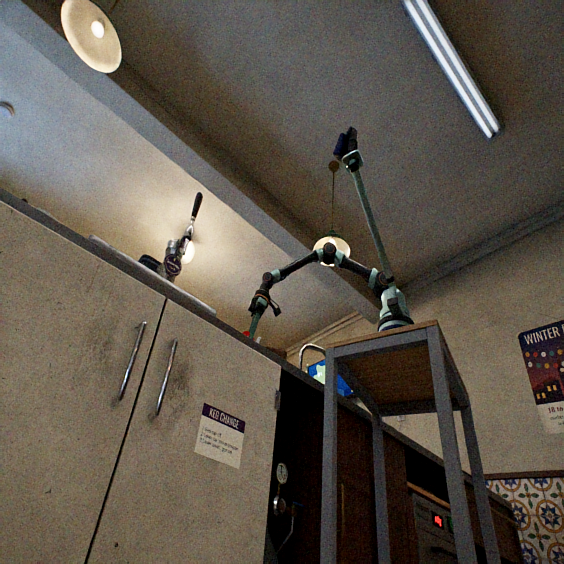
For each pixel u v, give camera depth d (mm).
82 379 800
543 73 2495
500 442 2908
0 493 663
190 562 832
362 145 3031
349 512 1237
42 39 2543
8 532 655
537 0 2229
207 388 997
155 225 4112
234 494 954
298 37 2516
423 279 4047
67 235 897
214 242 4178
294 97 2818
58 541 694
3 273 769
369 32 2438
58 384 769
